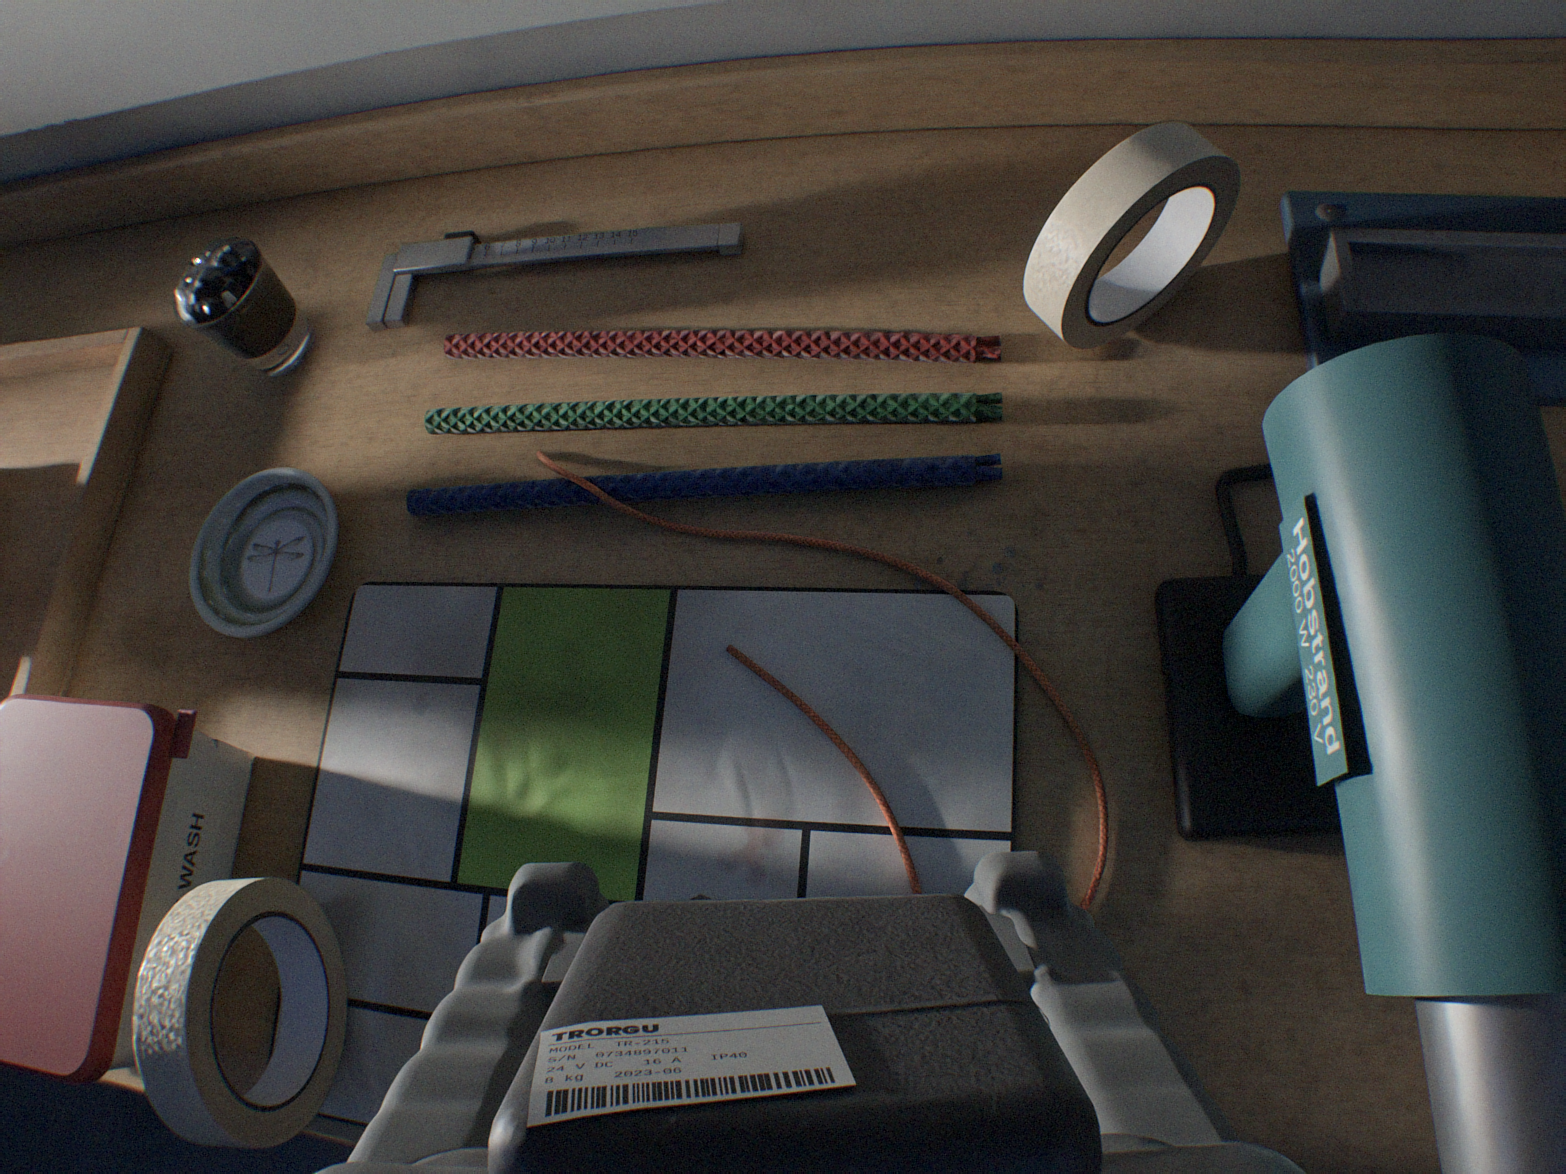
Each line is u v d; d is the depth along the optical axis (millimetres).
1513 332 418
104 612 546
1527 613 200
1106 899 399
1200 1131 100
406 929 446
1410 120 483
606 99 538
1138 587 439
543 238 558
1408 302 418
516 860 447
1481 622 202
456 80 552
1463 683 201
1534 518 207
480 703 476
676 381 519
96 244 663
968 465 458
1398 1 437
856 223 532
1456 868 193
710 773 444
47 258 671
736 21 503
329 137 573
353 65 541
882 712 439
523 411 514
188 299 506
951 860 413
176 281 628
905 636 448
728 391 511
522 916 167
